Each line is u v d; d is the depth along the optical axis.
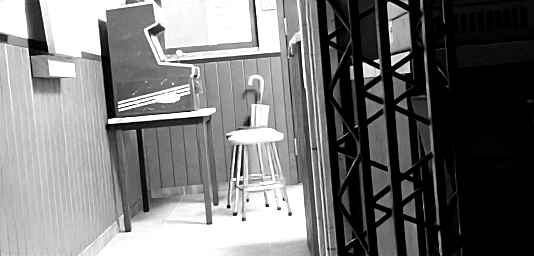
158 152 6.622
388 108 0.834
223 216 5.292
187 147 6.623
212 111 5.462
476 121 1.207
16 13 3.305
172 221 5.274
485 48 1.173
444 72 0.888
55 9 3.539
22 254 3.102
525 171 1.211
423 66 1.172
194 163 6.630
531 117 1.208
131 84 4.990
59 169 3.761
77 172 4.115
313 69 1.920
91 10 4.854
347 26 0.828
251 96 6.616
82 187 4.197
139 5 4.971
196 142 6.623
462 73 1.204
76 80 4.280
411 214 1.263
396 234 0.839
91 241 4.300
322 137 1.917
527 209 1.214
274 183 5.283
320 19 0.863
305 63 1.963
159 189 6.624
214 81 6.605
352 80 1.873
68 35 3.713
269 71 6.609
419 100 0.895
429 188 0.929
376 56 1.922
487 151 1.209
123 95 4.992
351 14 0.818
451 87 0.878
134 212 5.693
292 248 4.043
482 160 1.866
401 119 1.277
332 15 1.902
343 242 0.874
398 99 0.911
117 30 4.975
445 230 0.869
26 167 3.248
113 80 4.987
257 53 6.601
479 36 1.239
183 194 6.629
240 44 6.675
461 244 0.884
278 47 6.602
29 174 3.280
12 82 3.163
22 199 3.157
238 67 6.603
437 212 0.867
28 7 3.490
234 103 6.615
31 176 3.305
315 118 1.936
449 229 0.923
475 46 1.172
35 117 3.437
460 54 1.172
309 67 1.964
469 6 1.237
